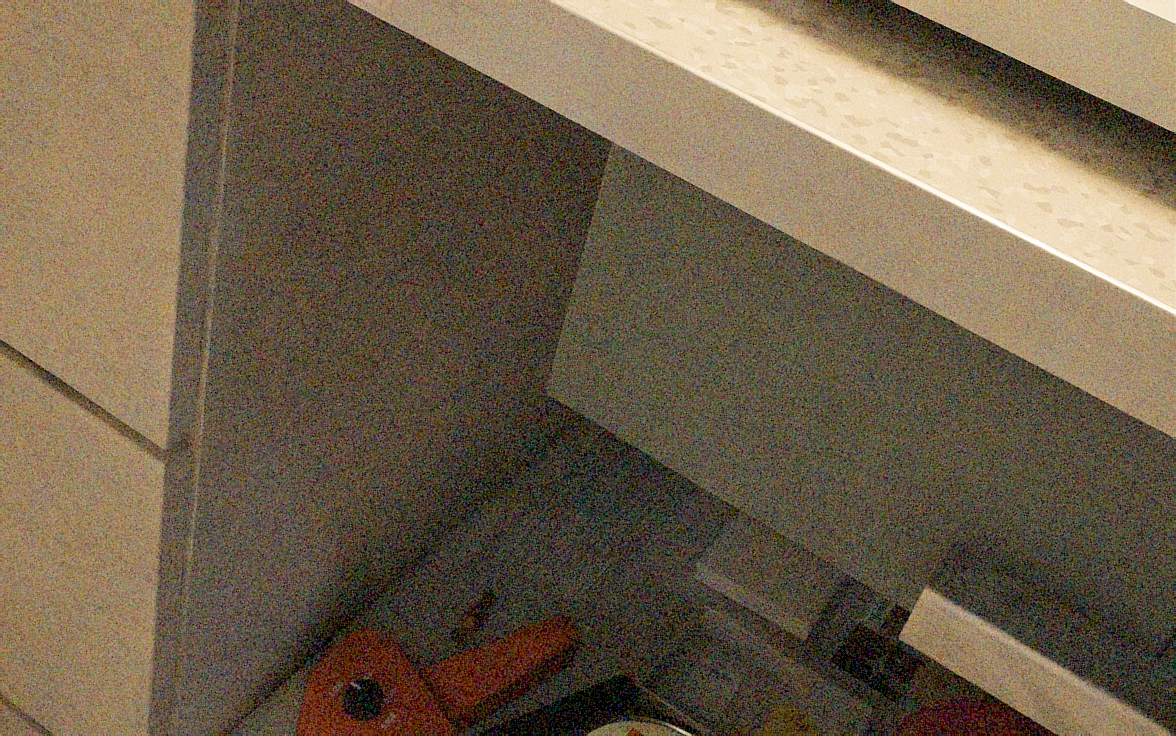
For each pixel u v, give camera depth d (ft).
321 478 2.737
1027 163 1.405
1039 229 1.320
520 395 3.404
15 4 1.983
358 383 2.671
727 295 1.602
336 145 2.214
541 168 2.878
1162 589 1.482
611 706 3.055
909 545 1.622
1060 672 1.486
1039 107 1.496
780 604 3.424
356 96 2.193
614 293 1.683
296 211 2.211
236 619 2.730
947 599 1.524
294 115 2.083
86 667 2.692
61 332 2.265
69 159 2.068
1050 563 1.537
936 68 1.514
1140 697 1.476
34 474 2.490
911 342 1.508
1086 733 1.500
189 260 2.062
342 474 2.805
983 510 1.552
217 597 2.621
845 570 1.685
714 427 1.693
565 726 3.013
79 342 2.251
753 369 1.628
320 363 2.512
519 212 2.894
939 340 1.490
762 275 1.567
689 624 3.301
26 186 2.148
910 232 1.356
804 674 3.284
